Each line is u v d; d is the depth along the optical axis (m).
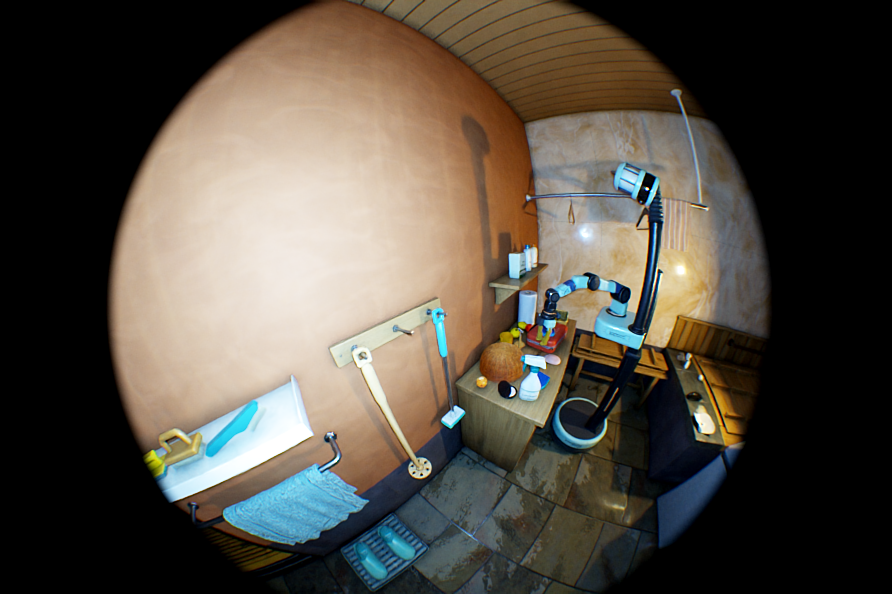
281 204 0.245
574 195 0.902
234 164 0.141
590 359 1.163
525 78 0.497
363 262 0.414
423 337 0.613
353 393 0.445
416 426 0.672
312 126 0.222
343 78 0.200
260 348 0.261
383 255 0.450
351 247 0.383
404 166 0.426
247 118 0.110
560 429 0.898
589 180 0.945
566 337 0.979
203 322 0.163
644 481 0.374
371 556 0.343
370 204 0.390
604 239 1.055
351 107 0.259
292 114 0.176
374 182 0.380
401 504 0.710
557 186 1.153
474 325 0.846
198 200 0.109
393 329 0.493
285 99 0.144
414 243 0.515
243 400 0.226
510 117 0.845
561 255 1.377
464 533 0.524
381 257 0.447
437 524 0.591
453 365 0.780
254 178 0.184
